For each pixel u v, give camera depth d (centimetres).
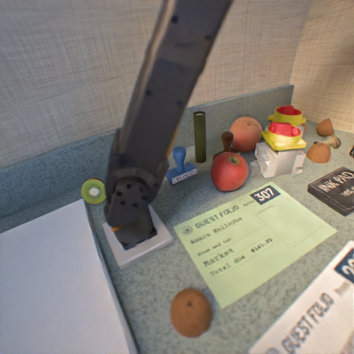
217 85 46.8
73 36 28.8
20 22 25.5
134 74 36.9
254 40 44.4
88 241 27.1
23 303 20.5
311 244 24.5
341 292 19.7
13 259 25.5
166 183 39.6
